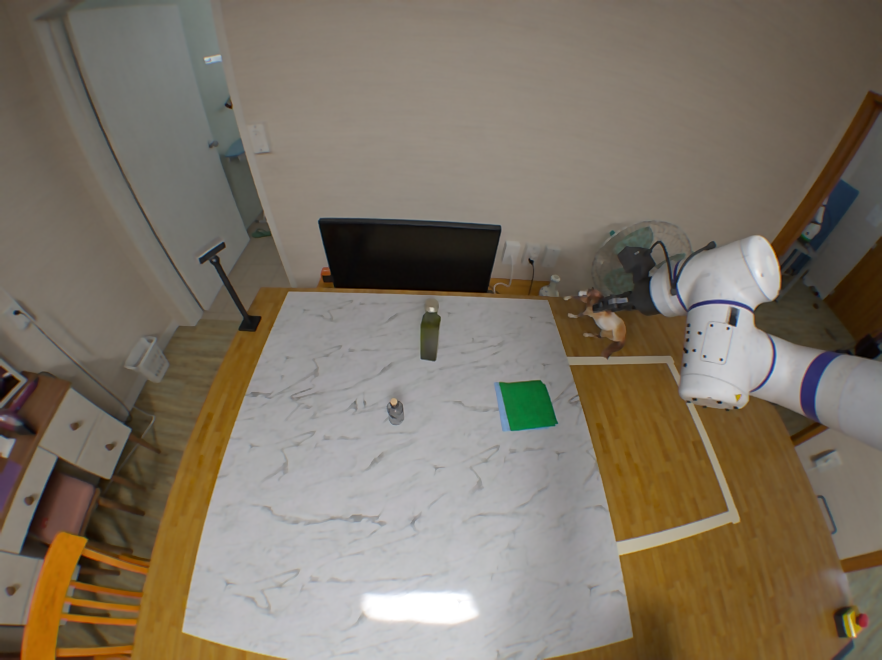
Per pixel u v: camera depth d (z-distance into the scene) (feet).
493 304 3.360
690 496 2.041
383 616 1.495
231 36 2.469
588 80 3.030
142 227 4.569
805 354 0.940
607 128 3.464
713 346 1.114
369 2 2.421
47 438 2.250
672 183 3.975
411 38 2.743
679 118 3.228
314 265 5.221
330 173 3.963
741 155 3.457
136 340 5.106
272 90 3.039
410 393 2.569
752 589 1.474
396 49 2.828
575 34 2.644
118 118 3.406
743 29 2.178
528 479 2.148
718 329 1.118
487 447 2.301
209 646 1.179
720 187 3.918
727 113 3.041
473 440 2.333
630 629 1.431
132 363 4.883
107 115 3.160
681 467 2.214
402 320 3.108
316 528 1.807
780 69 2.388
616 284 4.303
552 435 2.394
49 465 2.210
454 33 2.711
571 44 2.734
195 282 6.260
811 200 3.528
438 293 3.417
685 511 1.962
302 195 4.191
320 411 2.386
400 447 2.253
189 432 4.806
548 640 1.425
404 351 2.854
